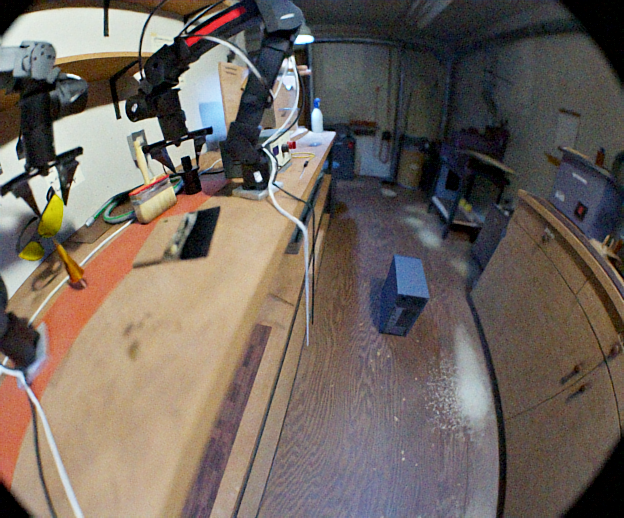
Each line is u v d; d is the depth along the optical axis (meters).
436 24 1.137
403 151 2.574
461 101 1.798
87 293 0.225
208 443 0.337
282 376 0.822
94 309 0.203
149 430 0.109
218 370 0.161
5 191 0.086
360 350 1.033
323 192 1.357
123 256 0.295
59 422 0.080
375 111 2.553
